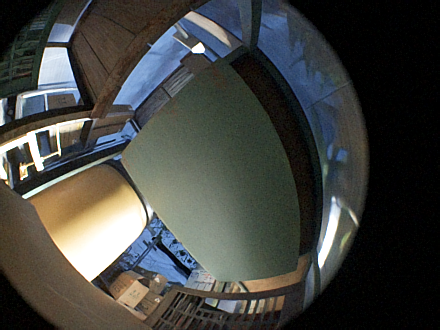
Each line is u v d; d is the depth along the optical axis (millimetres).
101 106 329
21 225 65
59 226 499
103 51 265
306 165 286
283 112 293
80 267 473
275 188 267
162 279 1418
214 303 410
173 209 504
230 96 260
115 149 520
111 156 509
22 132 146
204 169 371
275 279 475
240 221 361
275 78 239
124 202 931
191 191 424
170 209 513
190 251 568
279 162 244
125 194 972
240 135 283
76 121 899
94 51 285
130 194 1021
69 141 1080
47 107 699
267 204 293
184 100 326
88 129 1244
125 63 230
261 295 96
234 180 332
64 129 870
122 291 806
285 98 256
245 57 285
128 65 242
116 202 881
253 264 383
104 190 870
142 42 190
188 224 492
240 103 254
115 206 860
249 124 261
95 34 251
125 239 871
